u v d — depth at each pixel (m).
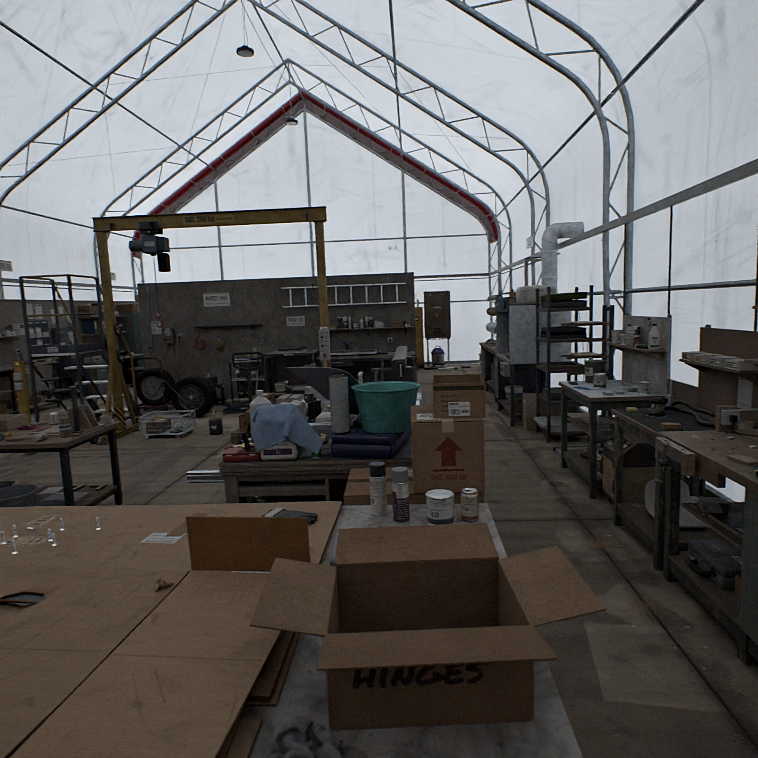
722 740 2.136
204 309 10.475
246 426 7.082
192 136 13.511
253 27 11.361
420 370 14.628
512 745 1.032
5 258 10.977
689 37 4.667
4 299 10.350
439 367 15.157
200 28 9.628
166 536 2.009
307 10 9.818
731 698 2.356
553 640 2.802
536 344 7.125
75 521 2.193
